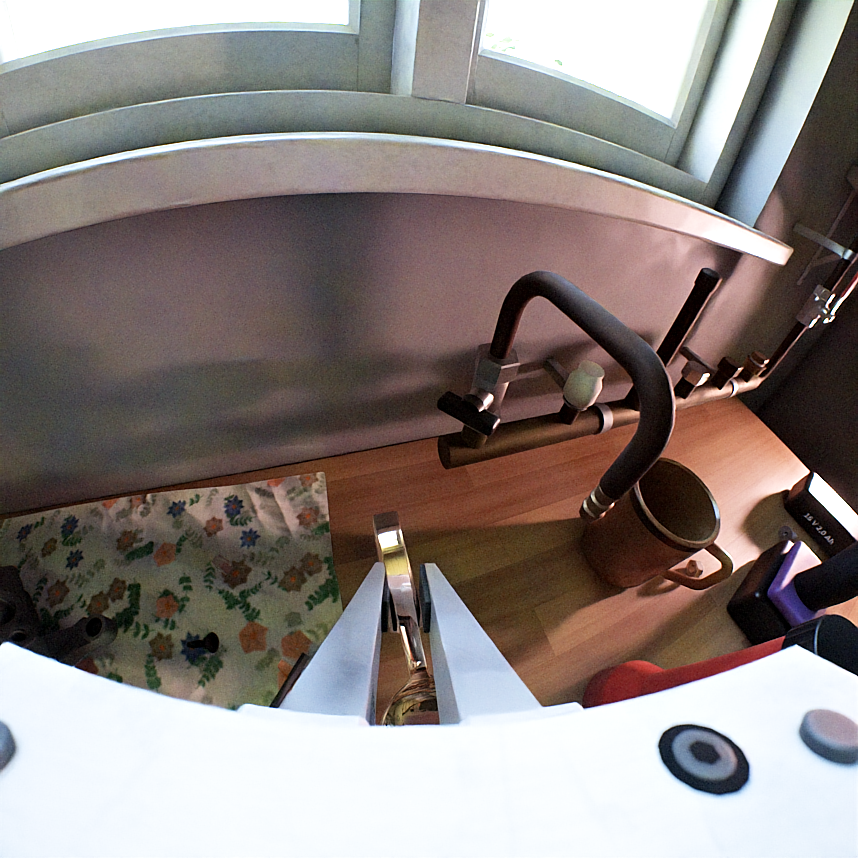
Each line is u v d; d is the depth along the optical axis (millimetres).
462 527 300
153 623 206
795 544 239
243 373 240
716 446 411
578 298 121
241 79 175
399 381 299
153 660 188
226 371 233
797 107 191
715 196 309
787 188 253
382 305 239
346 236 195
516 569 275
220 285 188
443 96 190
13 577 170
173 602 220
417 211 197
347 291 223
